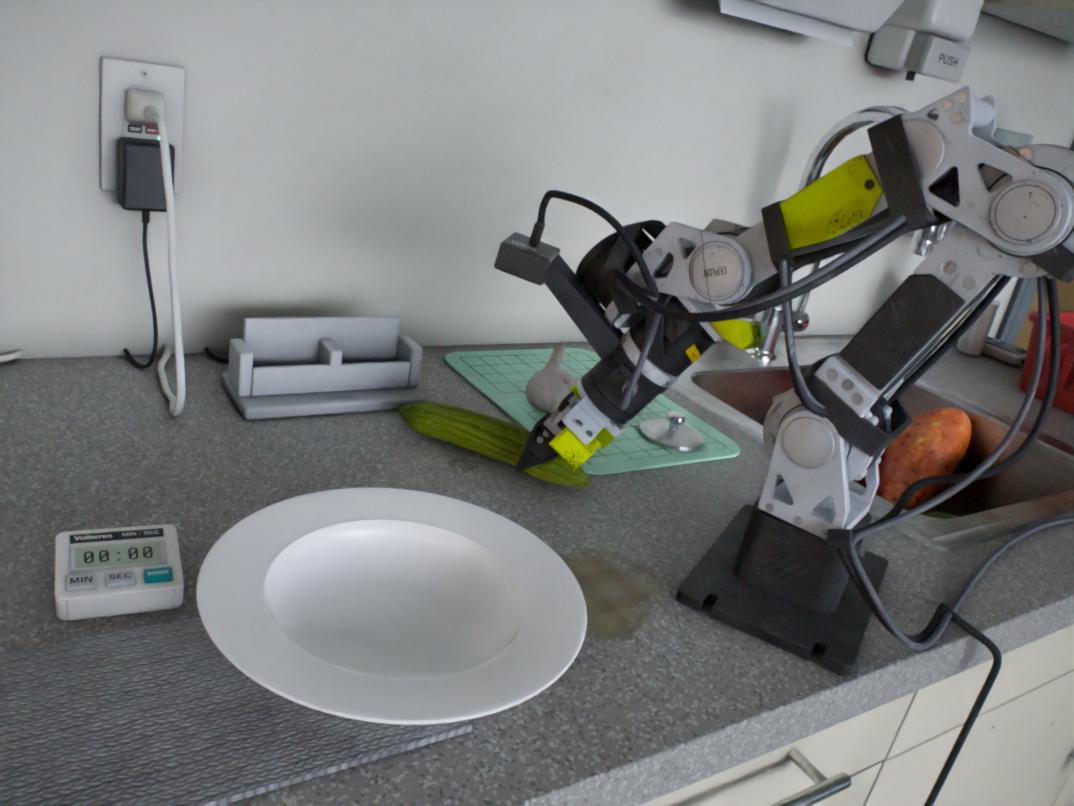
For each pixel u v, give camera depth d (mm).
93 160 767
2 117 718
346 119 870
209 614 463
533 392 885
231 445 724
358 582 565
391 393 854
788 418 610
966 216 515
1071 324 1367
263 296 903
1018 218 497
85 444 682
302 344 830
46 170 751
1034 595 733
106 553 524
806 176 1140
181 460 687
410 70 883
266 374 787
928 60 1131
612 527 712
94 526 585
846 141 1261
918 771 843
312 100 845
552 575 559
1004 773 1005
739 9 966
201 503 635
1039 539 839
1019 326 1730
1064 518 883
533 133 987
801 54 1146
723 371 1147
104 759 409
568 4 942
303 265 911
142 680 460
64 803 383
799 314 1239
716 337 651
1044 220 489
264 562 522
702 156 1131
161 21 749
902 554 759
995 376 1380
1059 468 1092
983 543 809
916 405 1256
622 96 1028
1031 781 1085
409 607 551
